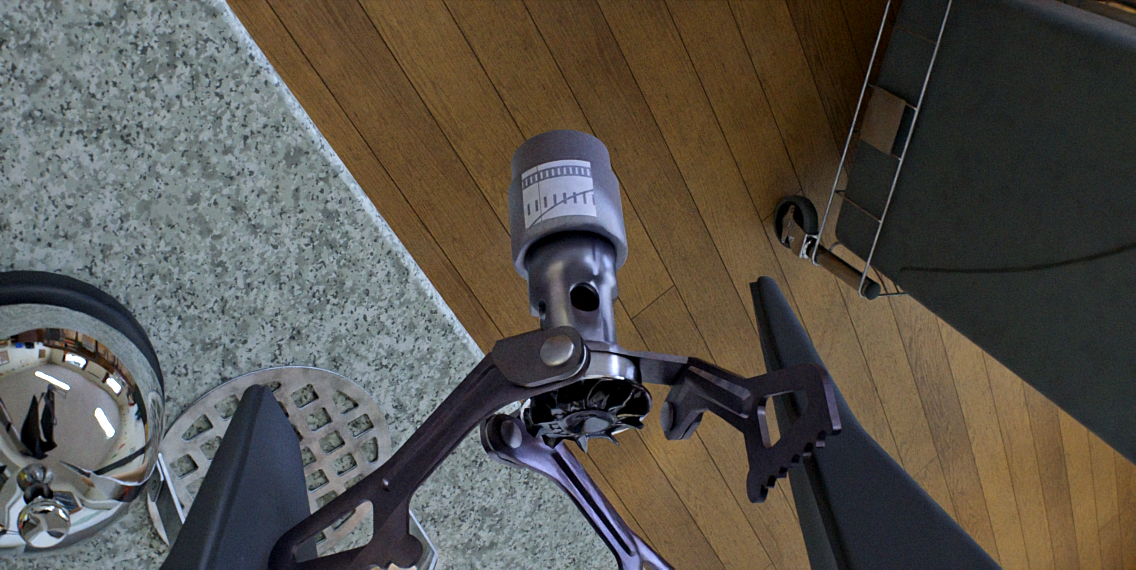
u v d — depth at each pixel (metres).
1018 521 2.651
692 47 1.516
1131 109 1.199
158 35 0.294
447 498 0.424
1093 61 1.241
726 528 2.059
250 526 0.135
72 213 0.305
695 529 2.014
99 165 0.303
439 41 1.334
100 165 0.303
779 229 1.730
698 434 1.894
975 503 2.493
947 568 0.099
